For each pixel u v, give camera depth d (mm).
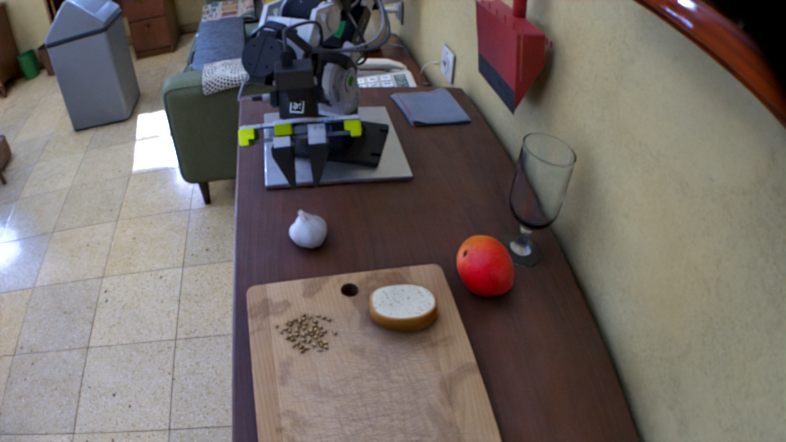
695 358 392
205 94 1597
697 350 388
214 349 1658
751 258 290
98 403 1565
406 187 755
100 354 1677
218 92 1608
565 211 657
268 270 670
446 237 688
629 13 371
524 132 743
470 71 920
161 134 2476
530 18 607
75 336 1731
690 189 366
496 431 495
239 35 1964
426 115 874
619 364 553
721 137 296
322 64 677
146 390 1583
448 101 896
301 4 565
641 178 452
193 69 1769
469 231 693
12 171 2472
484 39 665
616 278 544
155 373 1618
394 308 561
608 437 495
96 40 2160
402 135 844
